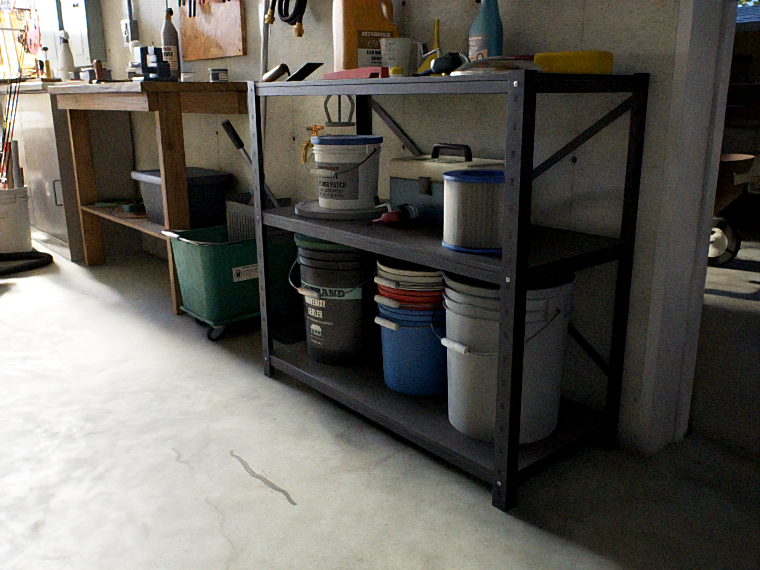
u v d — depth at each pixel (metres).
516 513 1.429
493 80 1.260
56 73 4.595
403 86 1.444
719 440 1.719
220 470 1.604
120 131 3.696
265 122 2.519
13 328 2.609
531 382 1.507
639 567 1.261
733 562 1.271
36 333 2.551
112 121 3.659
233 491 1.518
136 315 2.751
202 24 2.891
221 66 2.868
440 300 1.730
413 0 1.956
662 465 1.606
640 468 1.595
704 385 2.042
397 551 1.313
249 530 1.381
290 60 2.476
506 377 1.361
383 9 2.058
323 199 1.942
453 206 1.452
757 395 1.971
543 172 1.705
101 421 1.852
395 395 1.807
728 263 3.492
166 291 3.087
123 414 1.892
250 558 1.297
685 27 1.389
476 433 1.569
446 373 1.803
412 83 1.422
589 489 1.512
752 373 2.125
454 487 1.526
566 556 1.294
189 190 2.761
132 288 3.140
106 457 1.666
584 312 1.698
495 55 1.660
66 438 1.761
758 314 2.688
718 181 2.939
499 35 1.653
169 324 2.638
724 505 1.448
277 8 2.380
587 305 1.688
